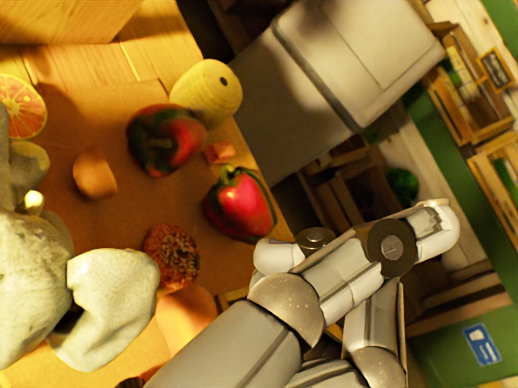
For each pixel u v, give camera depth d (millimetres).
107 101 654
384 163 2560
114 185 556
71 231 549
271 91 1516
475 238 2446
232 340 116
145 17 767
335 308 128
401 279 2233
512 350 2067
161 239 602
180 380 112
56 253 317
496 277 2063
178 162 611
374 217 2147
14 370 459
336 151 2304
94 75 658
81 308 350
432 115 1724
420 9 1997
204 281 636
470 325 2145
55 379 478
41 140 571
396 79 1468
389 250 135
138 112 610
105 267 321
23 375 462
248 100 1558
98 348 354
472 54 1908
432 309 2369
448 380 2240
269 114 1555
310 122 1519
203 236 664
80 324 343
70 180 574
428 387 2289
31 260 302
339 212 2049
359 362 124
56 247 319
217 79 692
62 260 320
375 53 1438
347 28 1421
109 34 674
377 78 1446
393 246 136
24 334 305
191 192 682
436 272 2450
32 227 316
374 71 1443
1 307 293
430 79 1721
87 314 341
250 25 2290
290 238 772
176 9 822
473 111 1905
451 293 2177
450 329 2195
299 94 1489
